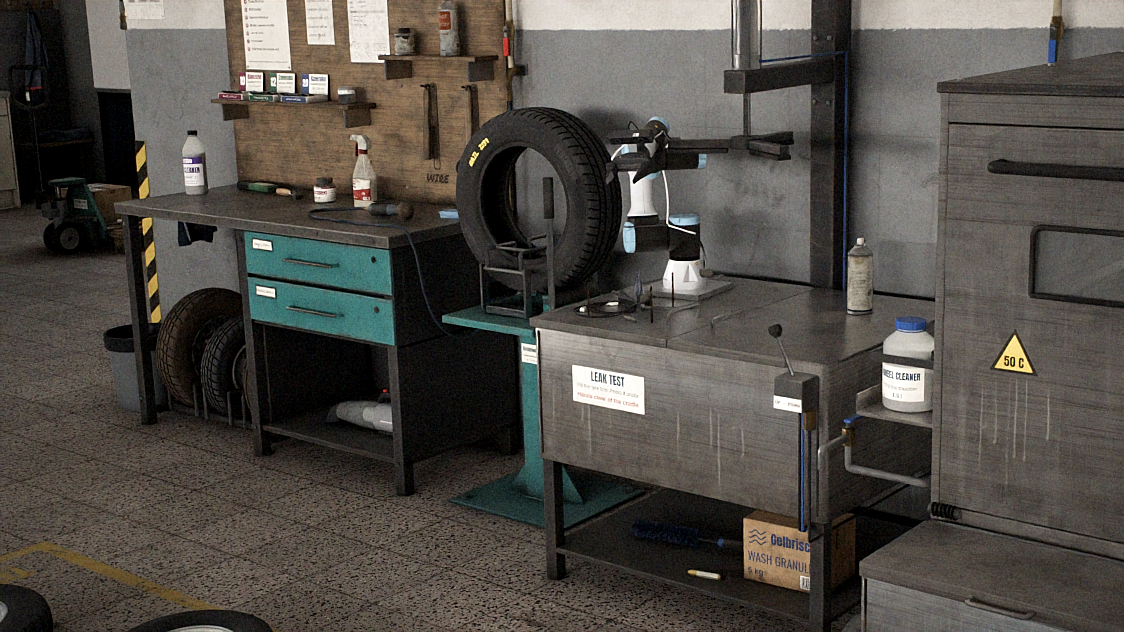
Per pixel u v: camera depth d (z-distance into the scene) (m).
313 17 5.709
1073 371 3.027
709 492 3.865
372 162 5.655
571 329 4.053
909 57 4.211
